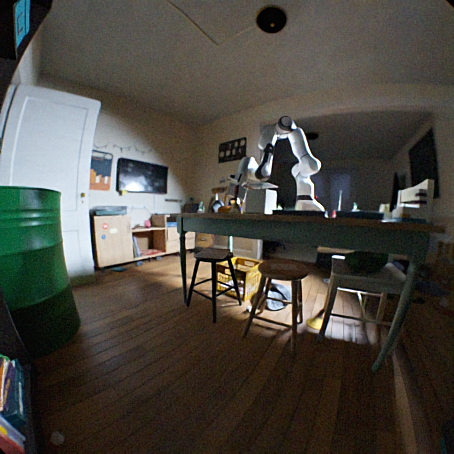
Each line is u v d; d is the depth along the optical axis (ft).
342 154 12.745
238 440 0.964
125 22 2.126
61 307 1.925
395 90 3.594
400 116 5.289
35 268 1.514
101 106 5.200
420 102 3.051
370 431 0.723
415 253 1.277
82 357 1.673
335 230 1.910
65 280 2.209
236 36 3.283
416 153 6.362
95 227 4.962
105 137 5.810
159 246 8.326
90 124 3.720
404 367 1.358
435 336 1.605
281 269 2.683
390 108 4.120
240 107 7.824
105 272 5.500
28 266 1.400
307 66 4.299
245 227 2.719
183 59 4.244
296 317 2.382
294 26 2.655
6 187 1.027
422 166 5.928
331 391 1.442
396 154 9.660
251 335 2.871
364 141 9.361
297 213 2.121
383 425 0.717
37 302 1.458
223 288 4.833
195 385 1.708
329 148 12.032
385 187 11.807
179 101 7.044
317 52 3.498
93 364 1.631
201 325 3.154
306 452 0.735
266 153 2.986
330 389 1.478
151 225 8.694
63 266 2.211
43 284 1.626
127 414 1.072
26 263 1.372
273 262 3.125
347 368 1.759
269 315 3.555
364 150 10.829
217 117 8.931
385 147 9.227
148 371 1.817
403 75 2.903
